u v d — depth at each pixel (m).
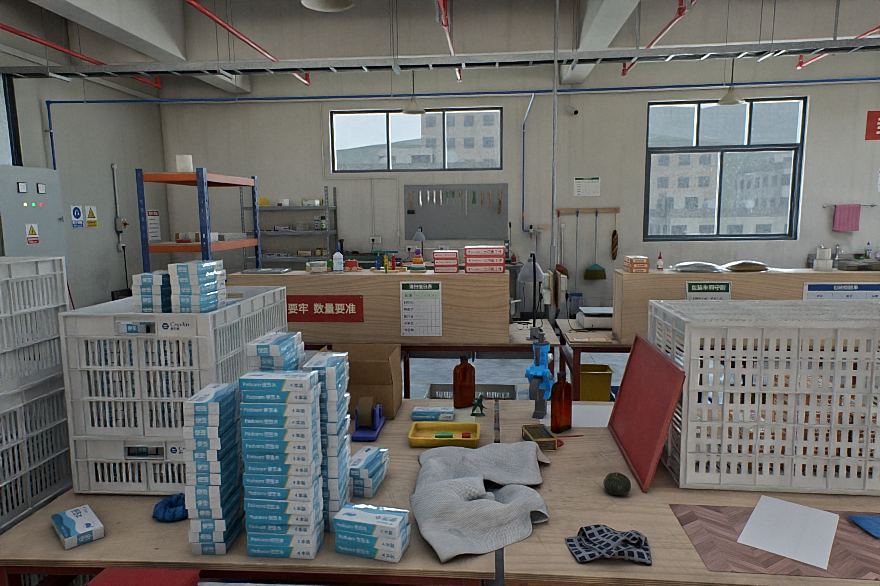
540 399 2.325
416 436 2.080
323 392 1.453
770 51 5.121
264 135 8.509
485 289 3.458
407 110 7.290
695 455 1.706
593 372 3.809
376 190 8.479
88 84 7.091
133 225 7.928
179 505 1.639
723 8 6.181
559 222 8.328
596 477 1.792
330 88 8.350
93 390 1.689
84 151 7.009
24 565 1.422
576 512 1.586
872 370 1.631
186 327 1.643
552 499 1.658
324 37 6.539
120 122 7.675
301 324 3.575
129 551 1.438
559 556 1.387
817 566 1.347
